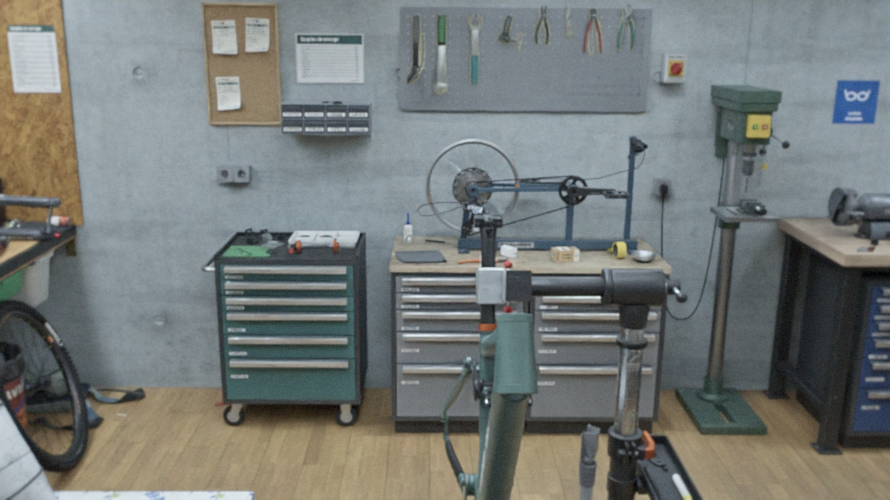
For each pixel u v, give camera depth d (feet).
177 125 13.113
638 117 13.120
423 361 12.258
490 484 4.835
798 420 13.193
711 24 12.772
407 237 13.115
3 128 13.061
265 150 13.218
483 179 12.344
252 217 13.488
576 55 12.826
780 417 13.290
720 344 13.331
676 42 12.836
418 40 12.706
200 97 13.006
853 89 13.018
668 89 13.014
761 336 14.046
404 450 12.165
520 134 13.177
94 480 11.302
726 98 12.278
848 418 12.100
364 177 13.335
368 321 13.942
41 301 12.741
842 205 12.115
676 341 14.061
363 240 12.992
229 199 13.412
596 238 13.480
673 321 13.971
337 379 12.541
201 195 13.393
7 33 12.702
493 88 12.944
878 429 12.110
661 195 13.265
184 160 13.251
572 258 12.112
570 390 12.386
